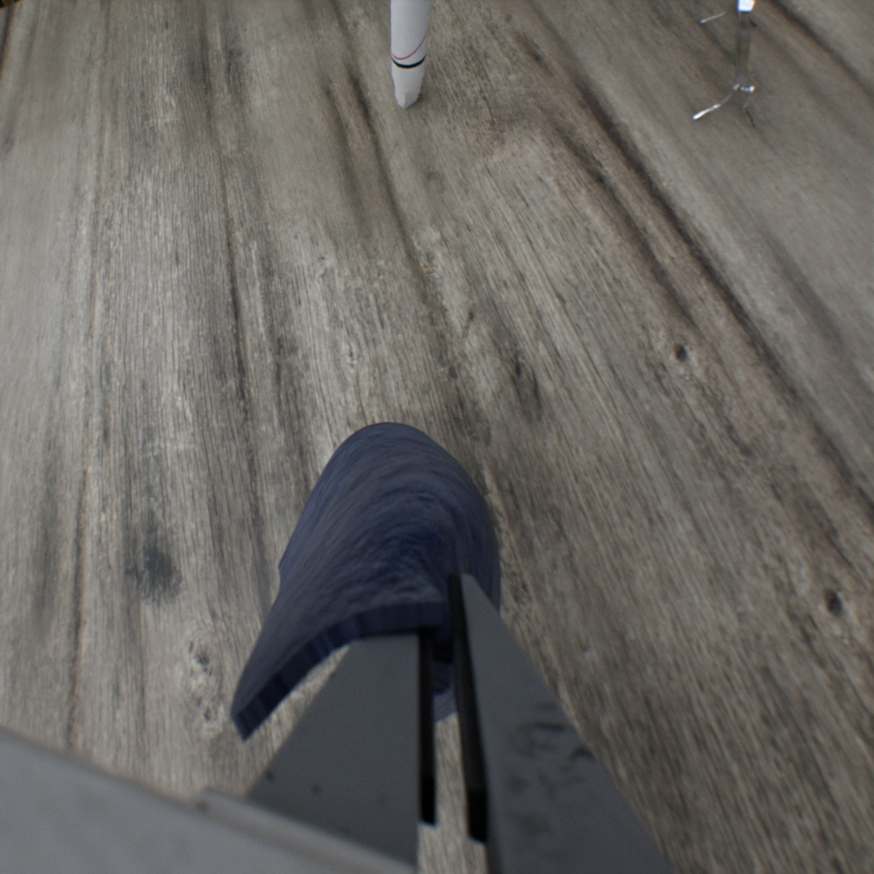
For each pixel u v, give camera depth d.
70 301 0.383
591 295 0.289
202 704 0.247
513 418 0.270
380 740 0.052
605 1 0.386
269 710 0.063
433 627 0.067
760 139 0.307
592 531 0.240
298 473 0.285
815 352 0.250
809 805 0.187
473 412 0.277
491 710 0.055
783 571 0.217
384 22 0.437
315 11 0.467
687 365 0.261
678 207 0.300
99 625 0.275
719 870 0.185
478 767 0.052
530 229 0.317
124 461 0.314
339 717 0.054
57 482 0.318
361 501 0.124
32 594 0.291
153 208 0.405
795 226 0.279
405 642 0.065
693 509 0.234
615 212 0.308
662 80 0.342
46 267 0.405
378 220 0.348
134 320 0.360
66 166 0.455
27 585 0.294
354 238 0.346
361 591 0.072
